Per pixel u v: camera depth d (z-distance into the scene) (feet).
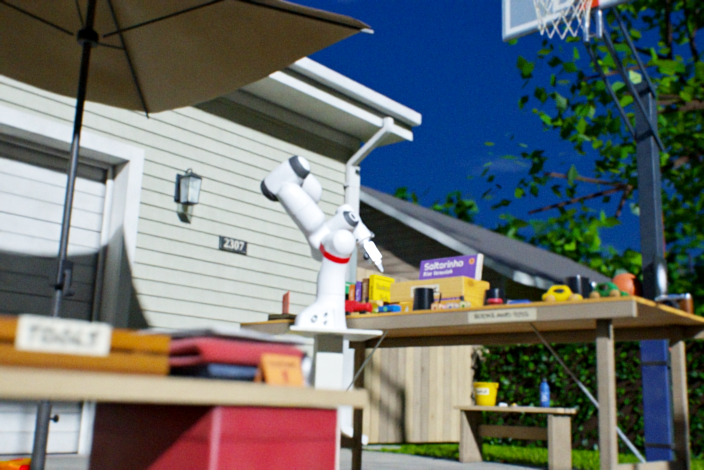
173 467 4.635
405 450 23.379
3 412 16.856
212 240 20.792
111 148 18.655
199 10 12.799
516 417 29.114
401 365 27.534
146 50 14.052
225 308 20.871
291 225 23.080
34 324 3.924
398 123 25.197
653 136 17.776
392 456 21.140
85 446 17.990
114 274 18.537
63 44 13.666
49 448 17.512
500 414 29.585
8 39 13.235
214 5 12.667
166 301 19.478
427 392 28.499
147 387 4.096
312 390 5.011
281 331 10.693
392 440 26.690
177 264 19.839
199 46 13.415
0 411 16.809
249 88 22.030
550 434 18.034
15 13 12.872
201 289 20.343
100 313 18.635
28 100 17.332
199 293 20.269
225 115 21.630
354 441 12.264
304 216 9.646
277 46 13.018
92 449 5.256
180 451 4.619
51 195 18.260
